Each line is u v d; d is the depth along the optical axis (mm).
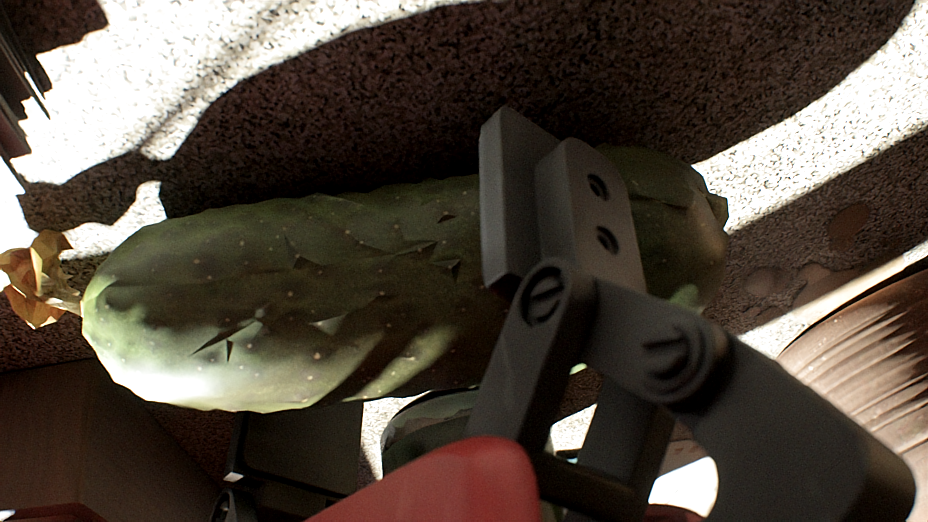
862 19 158
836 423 72
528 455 99
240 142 160
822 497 70
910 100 181
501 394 104
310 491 176
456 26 145
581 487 104
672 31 154
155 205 172
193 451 275
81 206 168
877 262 240
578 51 154
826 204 211
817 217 215
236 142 160
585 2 145
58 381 212
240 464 168
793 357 271
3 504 191
